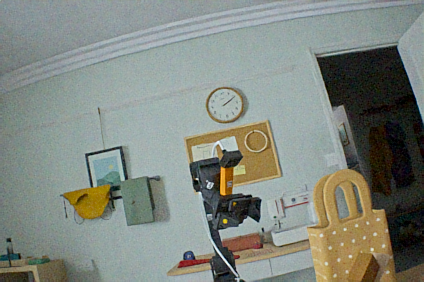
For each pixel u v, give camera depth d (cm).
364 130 414.8
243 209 85.9
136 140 248.9
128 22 241.2
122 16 231.6
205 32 258.5
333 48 248.4
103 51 259.9
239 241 209.6
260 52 253.7
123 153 244.6
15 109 264.3
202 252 229.5
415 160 400.6
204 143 243.2
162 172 242.7
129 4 219.4
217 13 251.8
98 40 255.4
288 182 233.6
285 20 256.0
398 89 420.7
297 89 245.7
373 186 397.5
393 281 67.7
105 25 237.4
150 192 235.4
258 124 242.4
